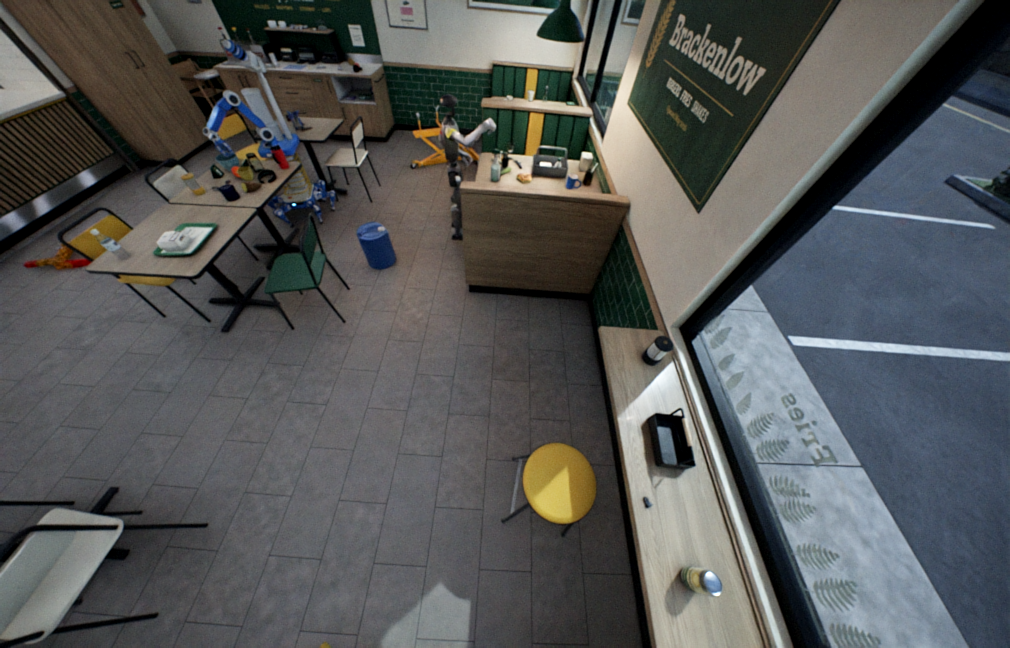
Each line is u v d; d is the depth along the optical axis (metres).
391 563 1.587
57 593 1.096
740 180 1.067
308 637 1.390
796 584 0.849
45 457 1.752
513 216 2.111
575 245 2.299
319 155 4.220
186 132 3.846
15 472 1.692
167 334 2.329
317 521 1.675
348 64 4.044
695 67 1.351
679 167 1.452
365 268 2.903
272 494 1.737
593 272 2.525
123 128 3.434
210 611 1.415
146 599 1.420
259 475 1.791
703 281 1.245
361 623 1.435
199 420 1.955
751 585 0.897
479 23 3.765
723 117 1.158
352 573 1.549
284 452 1.879
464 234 2.258
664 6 1.658
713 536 0.981
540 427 2.091
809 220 0.894
